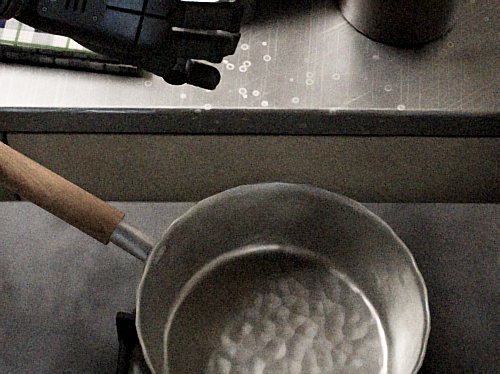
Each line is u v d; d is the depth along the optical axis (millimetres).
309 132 1043
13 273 949
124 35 766
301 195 865
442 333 942
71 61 1019
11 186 829
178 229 843
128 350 911
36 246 961
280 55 1044
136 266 957
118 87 1020
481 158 1087
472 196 1146
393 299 869
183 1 779
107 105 1011
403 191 1135
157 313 859
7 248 959
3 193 1131
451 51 1055
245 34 1053
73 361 916
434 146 1067
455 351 935
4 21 1020
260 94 1024
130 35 766
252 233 898
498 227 990
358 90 1031
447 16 1037
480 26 1070
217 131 1039
